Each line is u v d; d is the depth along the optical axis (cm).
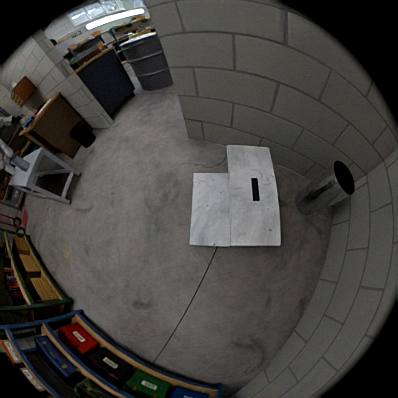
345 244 53.3
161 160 118.4
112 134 143.6
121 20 107.7
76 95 92.0
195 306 85.5
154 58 105.3
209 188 77.8
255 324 73.0
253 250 87.7
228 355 68.7
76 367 35.8
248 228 45.4
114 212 115.1
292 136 65.5
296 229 83.9
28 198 169.3
